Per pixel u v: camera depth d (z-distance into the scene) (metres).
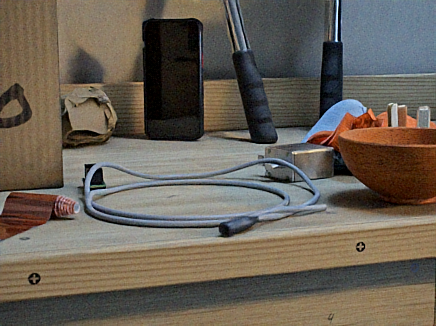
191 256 0.604
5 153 0.783
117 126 1.168
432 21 1.338
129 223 0.651
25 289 0.570
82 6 1.167
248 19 1.244
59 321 0.618
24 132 0.785
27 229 0.640
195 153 1.010
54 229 0.642
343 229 0.639
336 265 0.641
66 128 1.044
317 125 0.958
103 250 0.584
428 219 0.664
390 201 0.723
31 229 0.643
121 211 0.679
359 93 1.275
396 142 0.785
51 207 0.667
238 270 0.617
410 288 0.707
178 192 0.778
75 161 0.959
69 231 0.636
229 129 1.220
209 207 0.714
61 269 0.576
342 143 0.717
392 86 1.290
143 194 0.771
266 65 1.263
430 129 0.779
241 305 0.661
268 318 0.670
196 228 0.642
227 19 1.114
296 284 0.674
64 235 0.624
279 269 0.627
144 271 0.594
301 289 0.676
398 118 0.833
